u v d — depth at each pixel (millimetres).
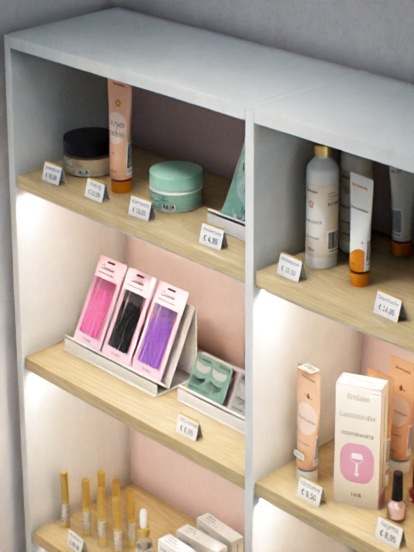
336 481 2317
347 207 2335
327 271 2289
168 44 2565
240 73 2393
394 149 2041
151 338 2694
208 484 2894
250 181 2253
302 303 2229
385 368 2491
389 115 2183
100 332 2793
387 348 2479
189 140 2742
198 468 2907
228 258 2339
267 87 2319
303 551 2517
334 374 2484
